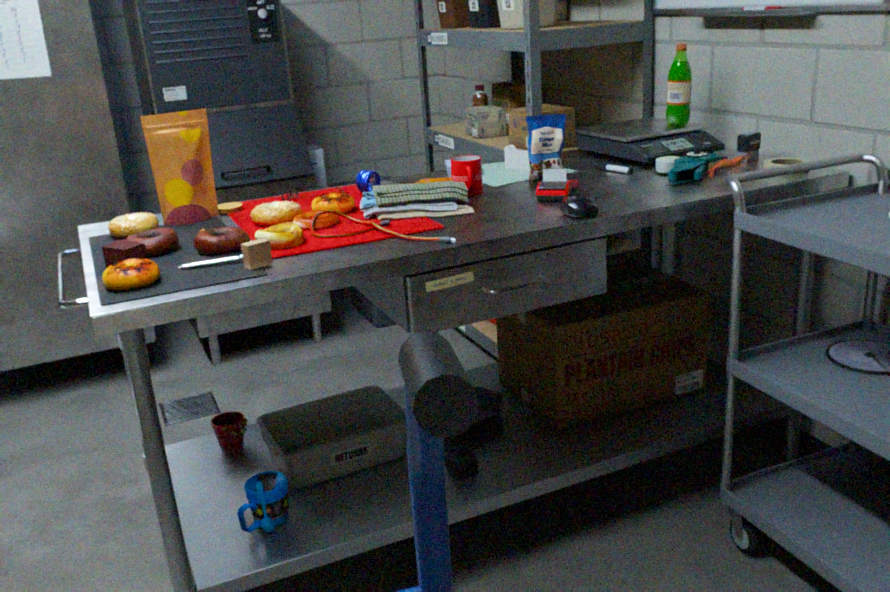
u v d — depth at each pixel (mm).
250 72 3391
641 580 2078
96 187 3142
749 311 2617
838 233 1752
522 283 1837
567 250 1860
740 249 1913
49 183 3073
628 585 2064
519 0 2688
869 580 1803
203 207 2093
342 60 4195
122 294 1582
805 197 1969
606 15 2987
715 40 2520
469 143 3126
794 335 2330
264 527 1931
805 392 1864
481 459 2188
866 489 2117
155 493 1683
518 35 2641
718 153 2473
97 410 3190
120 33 3755
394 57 4299
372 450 2165
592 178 2269
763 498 2110
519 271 1825
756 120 2434
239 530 1963
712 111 2593
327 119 4249
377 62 4270
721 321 2745
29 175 3039
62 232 3139
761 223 1819
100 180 3141
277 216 1975
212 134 3319
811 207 1957
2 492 2675
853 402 1806
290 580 2169
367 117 4331
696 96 2645
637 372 2346
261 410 3097
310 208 2142
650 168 2340
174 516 1711
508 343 2490
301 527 1957
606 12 2984
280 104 3486
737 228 1895
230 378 3385
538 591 2065
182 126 2024
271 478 1980
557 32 2613
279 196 2303
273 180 3326
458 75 4197
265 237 1790
